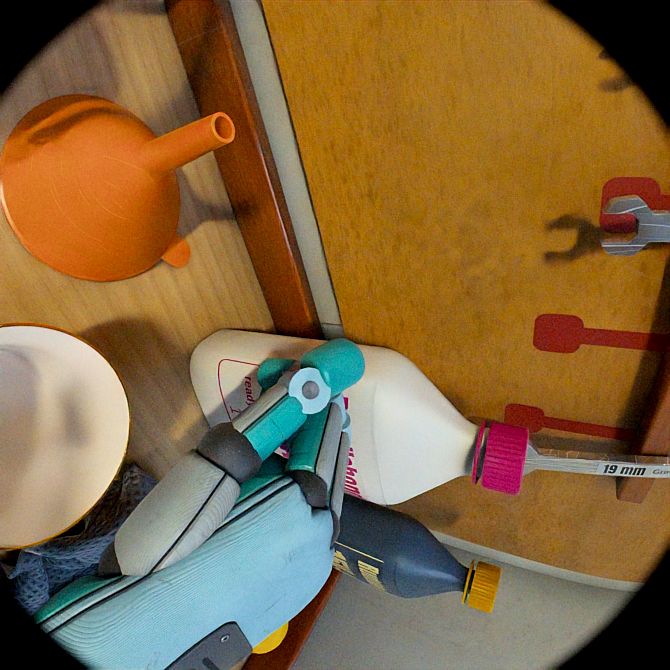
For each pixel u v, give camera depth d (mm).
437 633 403
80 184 163
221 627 89
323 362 130
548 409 266
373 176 231
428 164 210
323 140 233
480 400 295
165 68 232
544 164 179
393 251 256
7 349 153
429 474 210
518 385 268
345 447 154
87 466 159
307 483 113
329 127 225
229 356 257
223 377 257
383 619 433
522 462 176
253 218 297
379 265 268
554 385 252
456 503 398
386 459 207
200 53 230
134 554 90
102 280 213
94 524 175
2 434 165
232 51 221
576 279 204
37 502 143
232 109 246
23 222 169
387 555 280
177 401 277
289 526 103
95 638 73
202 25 216
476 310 250
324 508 120
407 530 291
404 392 198
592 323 213
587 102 151
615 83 138
